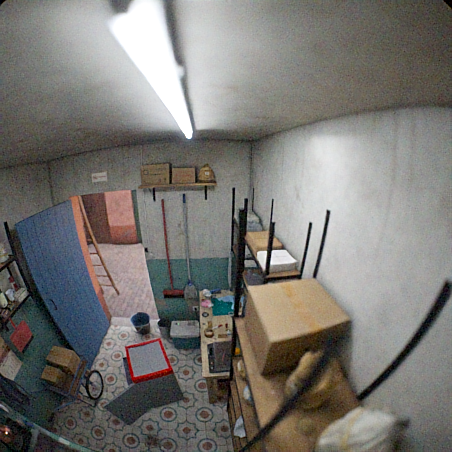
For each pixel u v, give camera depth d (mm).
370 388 383
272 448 318
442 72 82
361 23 97
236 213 1905
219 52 257
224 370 1308
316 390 391
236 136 1604
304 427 363
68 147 1133
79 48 148
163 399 1457
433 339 225
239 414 920
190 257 2290
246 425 623
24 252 1072
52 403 959
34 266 1191
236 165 1969
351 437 196
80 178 1772
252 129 1187
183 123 702
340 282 679
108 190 1880
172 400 1534
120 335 2417
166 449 988
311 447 292
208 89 466
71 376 1220
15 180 1100
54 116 409
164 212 2058
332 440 226
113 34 148
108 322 2533
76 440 725
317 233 861
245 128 1162
